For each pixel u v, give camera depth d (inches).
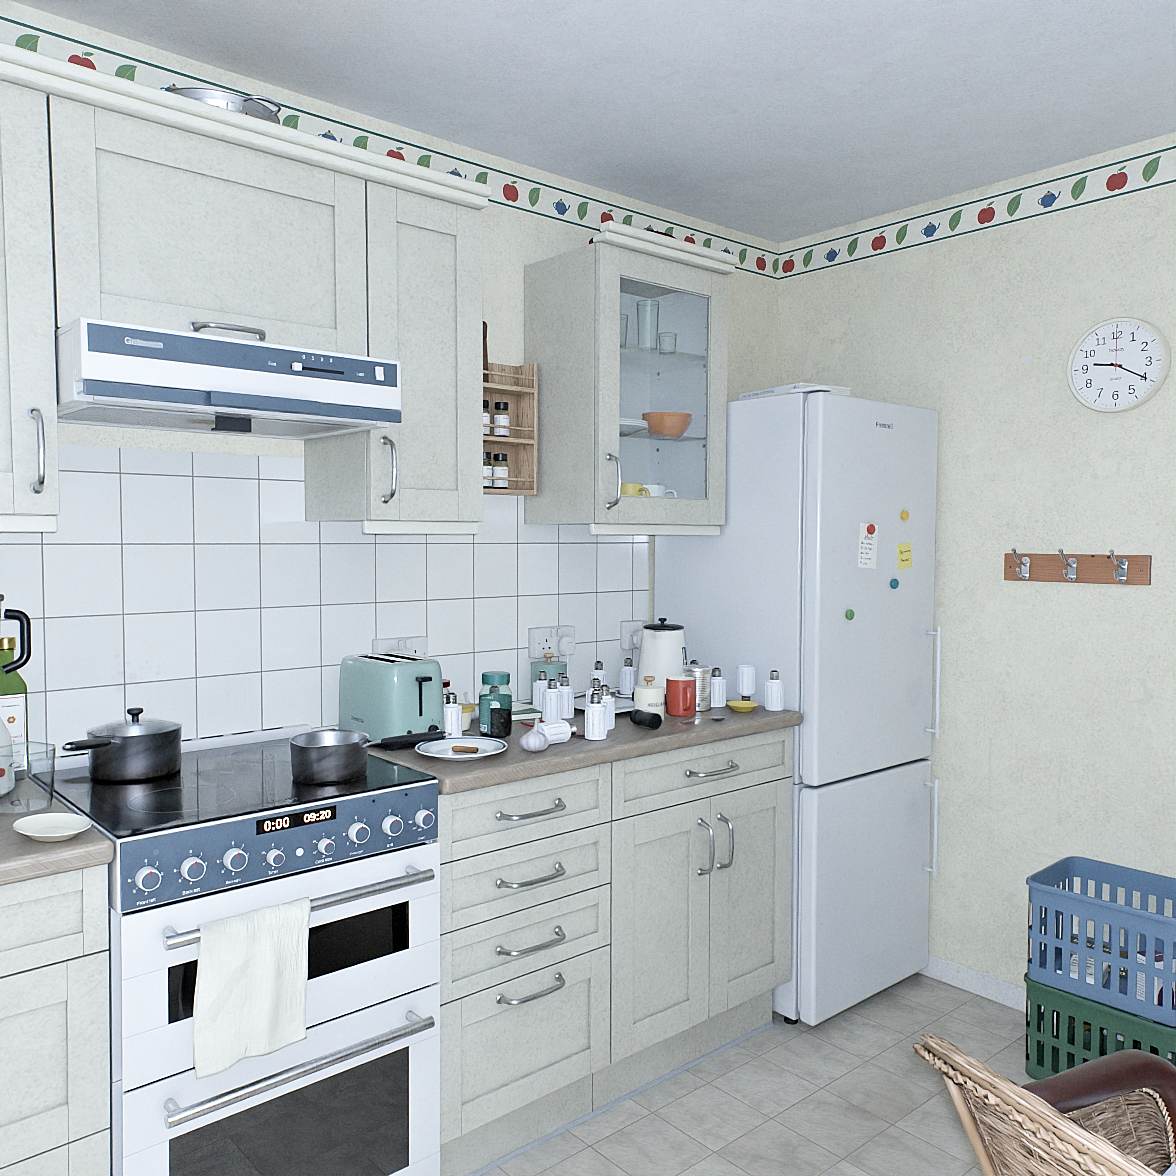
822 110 96.16
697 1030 103.92
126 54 83.28
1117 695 107.48
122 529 84.05
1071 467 110.32
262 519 91.88
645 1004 95.51
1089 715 109.71
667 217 124.88
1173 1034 91.87
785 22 79.92
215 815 67.09
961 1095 46.97
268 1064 69.30
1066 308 110.28
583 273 102.67
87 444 82.35
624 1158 88.39
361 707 89.30
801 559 108.04
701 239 129.03
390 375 79.57
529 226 110.92
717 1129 92.71
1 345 67.11
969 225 118.36
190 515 87.64
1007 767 116.81
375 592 99.78
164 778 77.28
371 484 84.98
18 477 67.75
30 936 60.62
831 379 133.39
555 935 87.77
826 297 133.63
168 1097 64.96
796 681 108.61
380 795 74.30
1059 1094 55.58
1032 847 114.94
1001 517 116.40
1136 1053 58.82
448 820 79.53
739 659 114.57
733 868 103.26
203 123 73.83
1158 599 104.18
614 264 102.11
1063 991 99.03
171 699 87.22
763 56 85.46
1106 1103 57.91
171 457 86.41
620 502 103.99
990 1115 44.23
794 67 87.45
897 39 82.71
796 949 110.12
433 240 88.41
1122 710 107.15
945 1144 90.86
